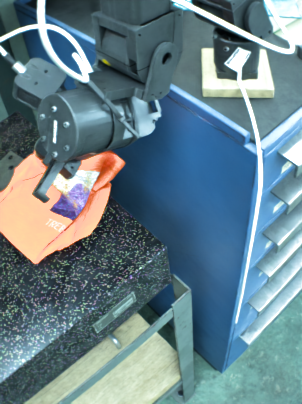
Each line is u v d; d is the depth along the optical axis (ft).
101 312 1.803
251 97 1.785
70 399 1.981
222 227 2.206
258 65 1.780
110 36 1.262
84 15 2.351
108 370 2.081
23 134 2.373
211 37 2.089
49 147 1.314
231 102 1.784
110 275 1.817
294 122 1.708
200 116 1.764
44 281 1.825
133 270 1.821
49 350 1.686
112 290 1.776
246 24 1.477
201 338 3.809
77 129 1.200
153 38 1.207
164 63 1.291
